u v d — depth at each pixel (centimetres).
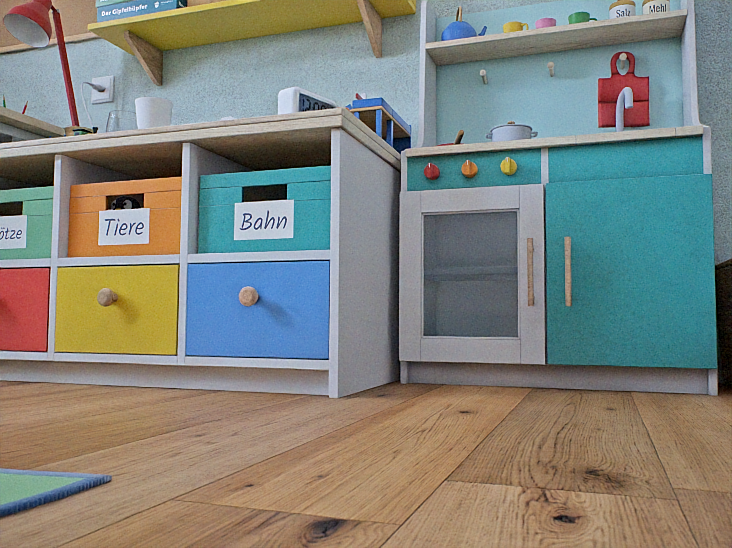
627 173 137.0
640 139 135.8
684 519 48.3
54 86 229.3
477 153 147.5
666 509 50.8
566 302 133.6
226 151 142.7
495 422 93.5
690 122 149.1
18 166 158.1
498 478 60.4
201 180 136.7
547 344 138.4
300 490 55.8
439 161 150.2
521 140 142.8
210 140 134.0
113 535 44.0
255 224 131.9
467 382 146.9
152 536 43.8
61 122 227.3
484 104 177.4
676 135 132.9
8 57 237.1
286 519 47.7
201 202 136.4
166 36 203.7
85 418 95.0
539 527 46.2
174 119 212.3
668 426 90.9
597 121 167.7
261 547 41.8
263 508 50.4
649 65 164.6
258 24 195.0
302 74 198.4
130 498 53.0
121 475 60.7
